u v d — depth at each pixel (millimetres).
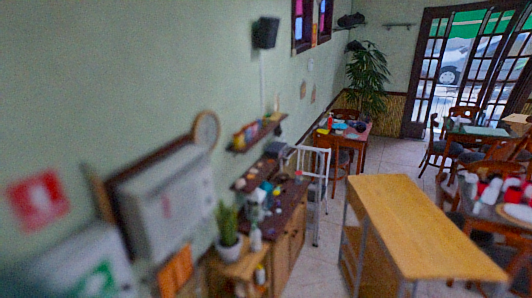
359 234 2611
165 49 1348
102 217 1188
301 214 2795
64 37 958
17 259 959
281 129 2745
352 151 4585
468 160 3740
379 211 2079
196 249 1855
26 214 944
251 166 2379
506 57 4593
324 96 4340
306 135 3679
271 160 2447
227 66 1838
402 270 1621
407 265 1651
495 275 1607
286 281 2645
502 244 2810
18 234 943
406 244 1792
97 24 1044
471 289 2678
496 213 2367
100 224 1133
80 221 1105
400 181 2421
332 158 3861
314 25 3325
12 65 862
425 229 1907
